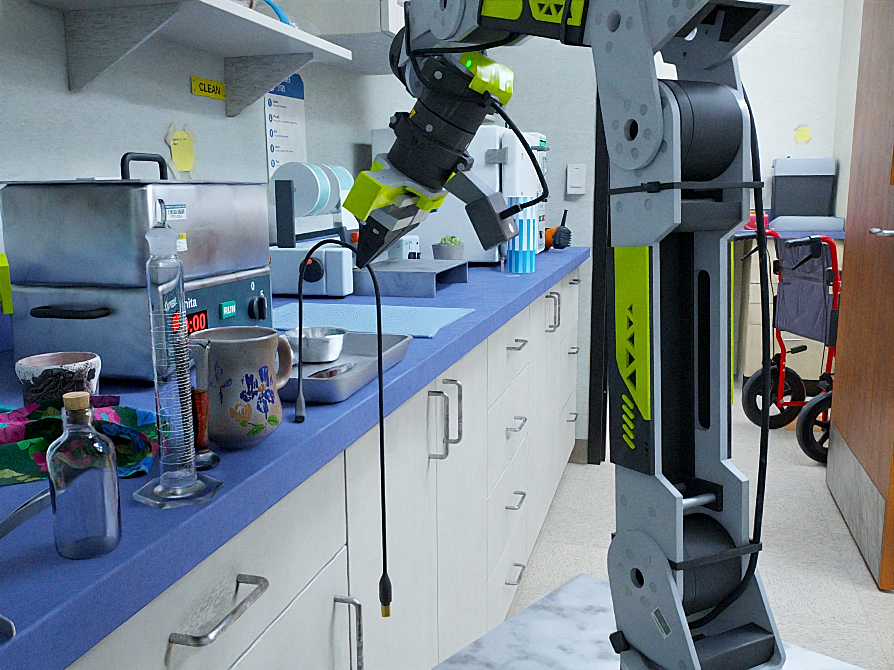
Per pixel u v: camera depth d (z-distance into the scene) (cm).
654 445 47.7
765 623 49.2
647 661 50.4
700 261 50.3
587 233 327.3
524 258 223.2
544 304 240.5
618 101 47.0
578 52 316.3
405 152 69.3
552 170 326.7
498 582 190.0
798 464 340.4
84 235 92.0
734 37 45.7
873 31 269.1
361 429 88.7
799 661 64.3
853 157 291.6
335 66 228.5
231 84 174.9
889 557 230.0
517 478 208.7
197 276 100.3
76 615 46.5
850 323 284.8
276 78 172.0
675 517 46.7
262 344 70.5
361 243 74.3
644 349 47.0
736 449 360.4
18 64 120.8
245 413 70.6
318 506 89.2
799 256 350.3
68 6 125.7
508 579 202.3
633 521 50.0
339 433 82.8
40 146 125.7
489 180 234.6
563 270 245.3
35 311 92.2
